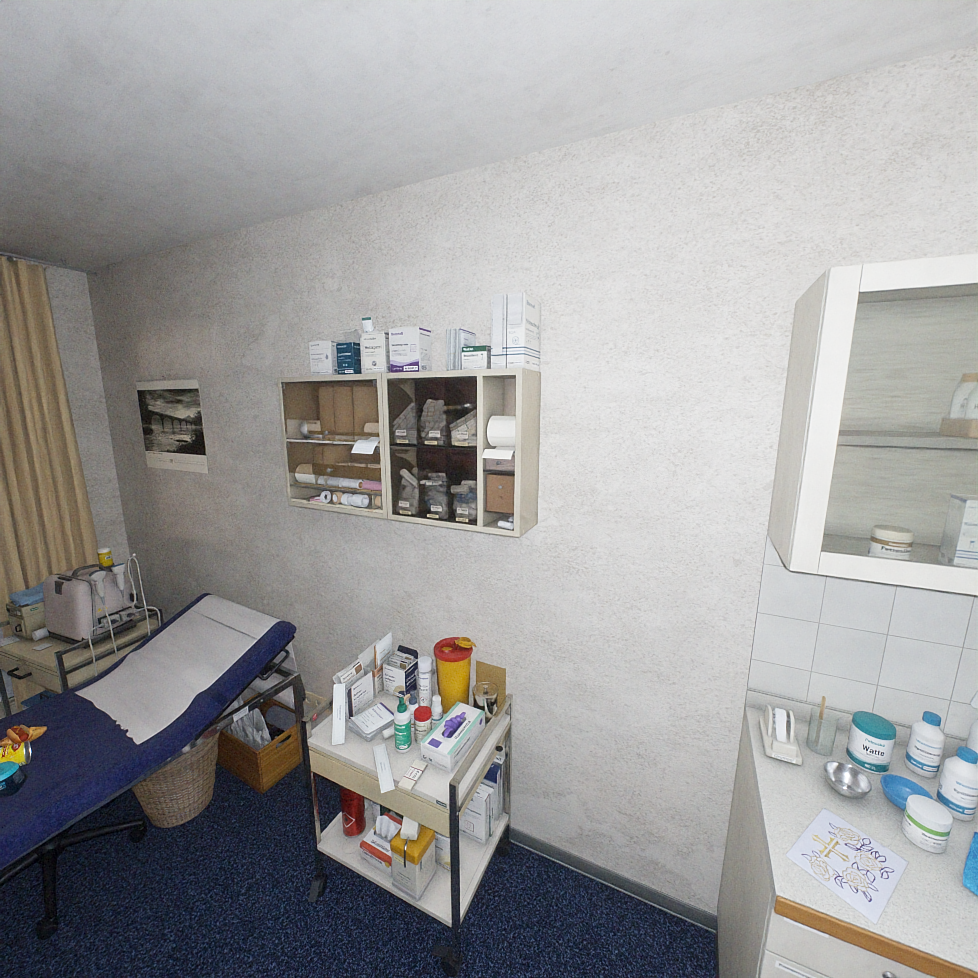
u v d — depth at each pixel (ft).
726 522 4.134
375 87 3.427
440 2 2.691
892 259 3.323
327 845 5.132
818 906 2.532
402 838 4.479
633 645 4.729
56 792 4.200
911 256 3.274
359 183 4.933
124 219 5.851
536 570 5.082
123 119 3.787
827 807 3.170
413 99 3.565
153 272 7.213
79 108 3.635
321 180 4.863
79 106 3.611
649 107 3.650
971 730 3.339
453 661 5.058
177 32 2.896
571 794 5.390
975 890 2.571
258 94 3.497
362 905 5.109
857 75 3.230
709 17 2.784
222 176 4.764
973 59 2.963
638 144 3.923
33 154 4.299
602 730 5.060
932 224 3.195
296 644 7.211
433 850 4.746
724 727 4.457
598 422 4.494
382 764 4.513
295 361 6.164
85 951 4.624
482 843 5.149
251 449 6.882
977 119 3.005
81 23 2.812
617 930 4.864
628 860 5.199
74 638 6.606
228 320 6.620
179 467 7.751
